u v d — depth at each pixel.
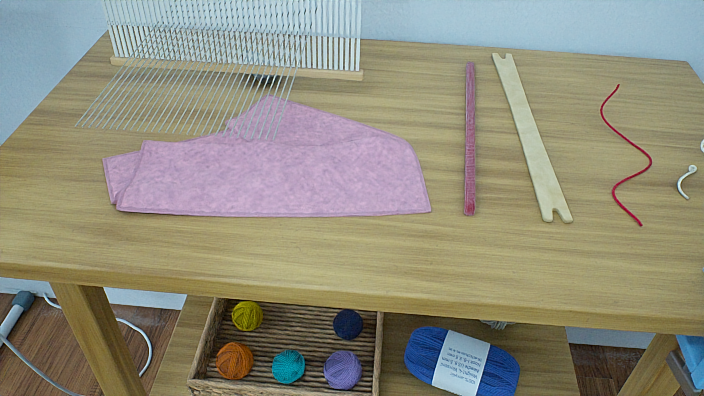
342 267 0.534
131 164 0.638
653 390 0.698
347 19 0.683
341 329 1.049
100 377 0.792
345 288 0.516
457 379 0.960
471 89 0.761
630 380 0.742
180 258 0.538
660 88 0.799
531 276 0.531
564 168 0.655
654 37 0.869
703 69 0.895
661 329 0.512
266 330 1.093
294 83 0.782
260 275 0.525
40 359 1.286
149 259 0.536
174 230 0.565
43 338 1.328
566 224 0.585
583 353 1.335
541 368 1.054
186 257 0.539
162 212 0.578
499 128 0.713
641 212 0.602
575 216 0.595
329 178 0.623
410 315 1.138
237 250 0.547
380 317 1.048
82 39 0.956
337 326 1.055
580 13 0.855
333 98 0.755
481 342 0.999
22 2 0.920
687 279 0.532
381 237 0.565
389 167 0.643
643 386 0.705
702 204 0.614
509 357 0.980
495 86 0.789
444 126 0.713
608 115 0.742
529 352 1.079
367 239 0.562
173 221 0.575
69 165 0.638
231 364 0.976
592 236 0.573
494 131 0.707
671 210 0.605
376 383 0.948
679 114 0.749
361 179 0.627
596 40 0.881
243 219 0.579
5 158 0.645
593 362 1.317
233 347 0.996
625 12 0.848
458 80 0.799
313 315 1.124
